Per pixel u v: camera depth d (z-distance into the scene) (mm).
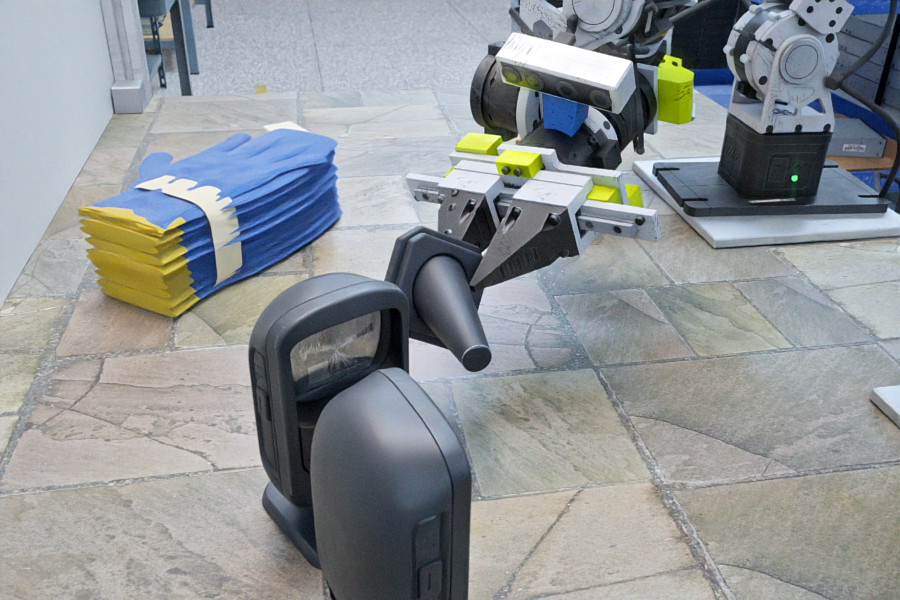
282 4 5772
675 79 608
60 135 860
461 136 1057
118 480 491
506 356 615
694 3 736
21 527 457
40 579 426
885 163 1725
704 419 552
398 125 1092
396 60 4424
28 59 775
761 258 766
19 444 518
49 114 827
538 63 539
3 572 429
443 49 4666
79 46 961
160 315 657
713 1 639
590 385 584
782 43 772
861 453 525
